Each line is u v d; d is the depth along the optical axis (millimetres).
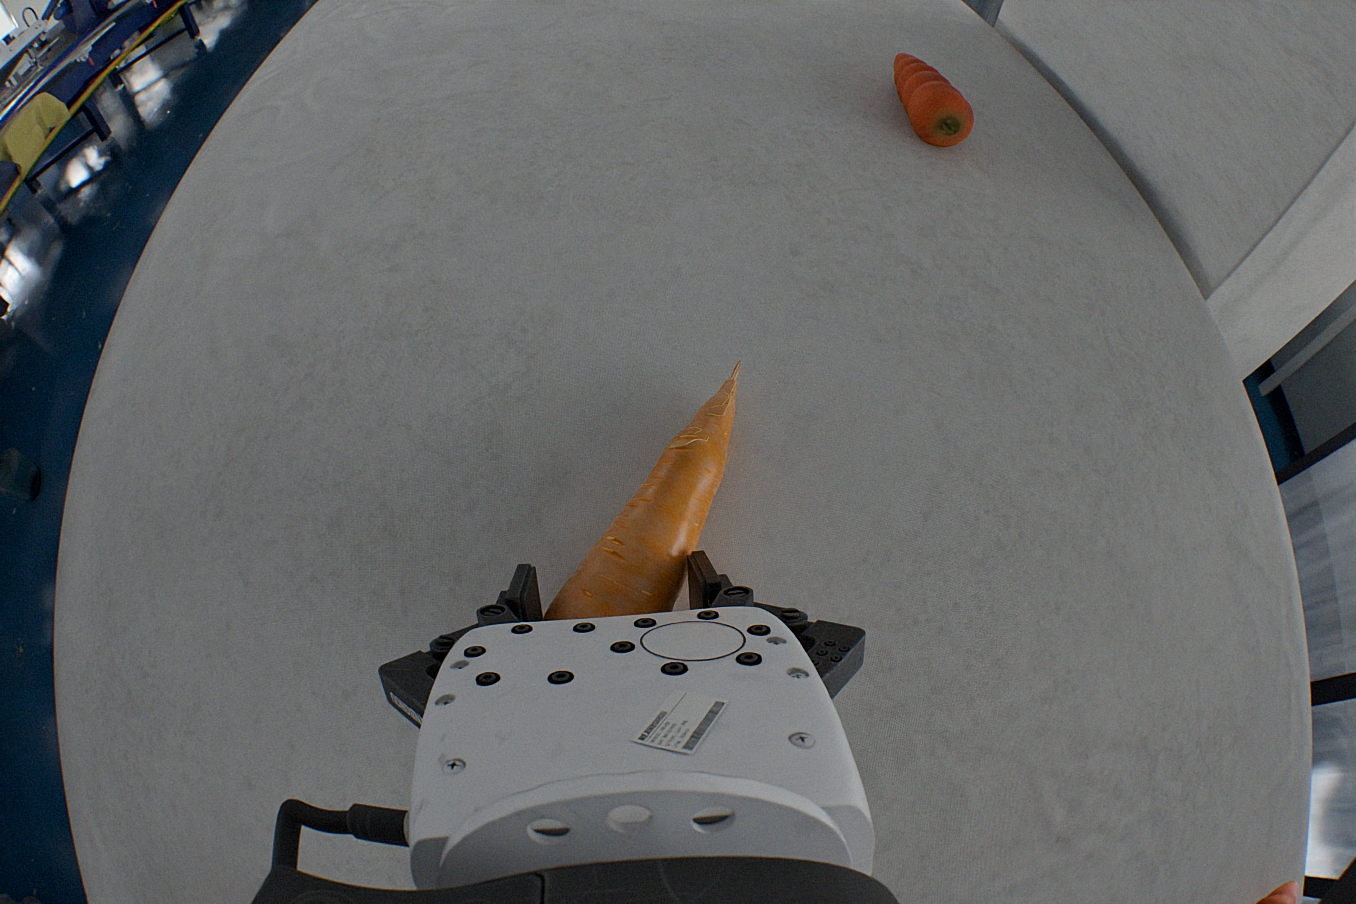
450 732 101
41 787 530
